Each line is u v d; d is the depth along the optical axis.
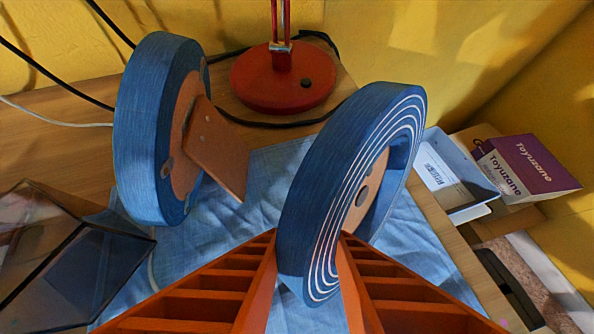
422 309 0.057
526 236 0.822
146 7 0.295
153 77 0.108
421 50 0.507
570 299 0.741
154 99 0.106
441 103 0.737
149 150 0.107
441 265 0.190
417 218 0.212
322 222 0.081
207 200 0.229
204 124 0.169
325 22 0.384
